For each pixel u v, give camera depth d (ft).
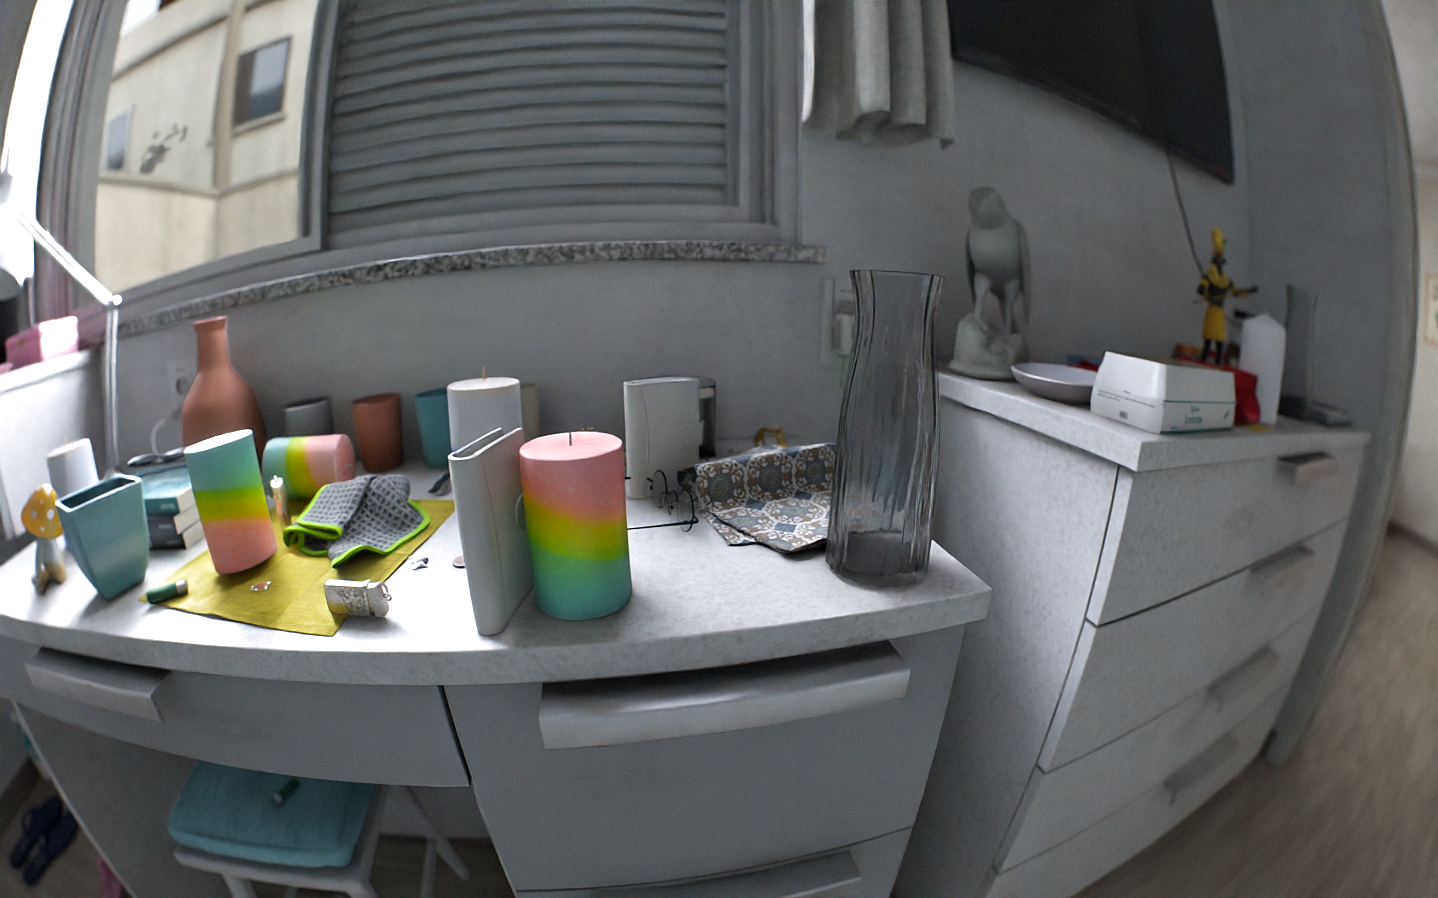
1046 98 2.384
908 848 2.568
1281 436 1.452
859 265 2.459
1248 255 3.061
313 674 0.921
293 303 1.932
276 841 1.306
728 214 2.414
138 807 1.345
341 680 0.939
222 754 0.945
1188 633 1.640
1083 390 1.605
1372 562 2.191
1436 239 4.037
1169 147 2.443
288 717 0.965
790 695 1.072
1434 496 5.074
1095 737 1.643
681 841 1.292
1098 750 1.684
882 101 1.687
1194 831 2.523
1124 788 1.889
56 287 1.399
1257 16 2.119
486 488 0.987
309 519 1.336
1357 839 1.640
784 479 1.769
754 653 1.117
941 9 1.709
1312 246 2.406
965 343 2.196
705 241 2.227
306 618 1.002
